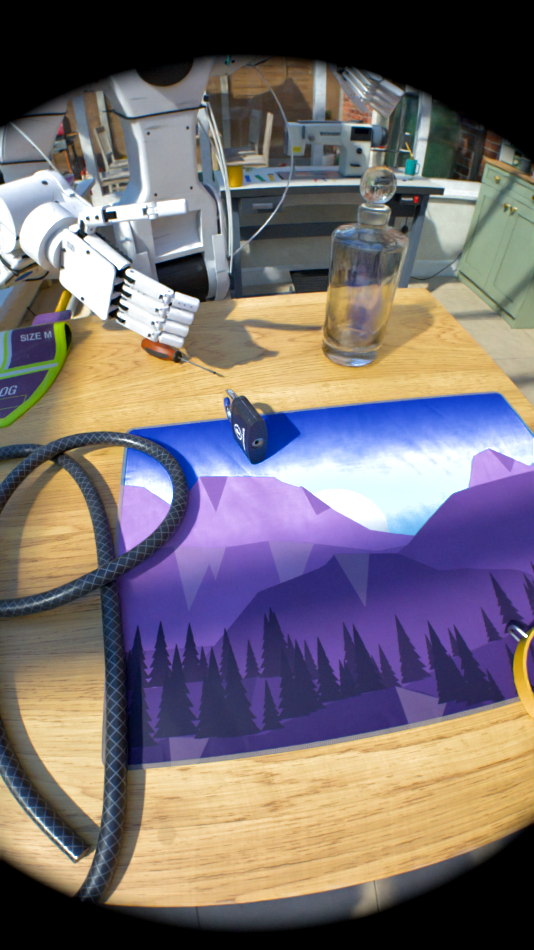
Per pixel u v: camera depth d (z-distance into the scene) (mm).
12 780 244
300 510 398
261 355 577
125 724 272
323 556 364
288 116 4717
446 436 456
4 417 510
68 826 232
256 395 519
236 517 395
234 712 285
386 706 283
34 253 401
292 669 303
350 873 218
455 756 259
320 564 359
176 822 242
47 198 401
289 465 436
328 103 4591
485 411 483
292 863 225
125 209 346
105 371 568
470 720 274
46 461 458
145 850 231
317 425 475
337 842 231
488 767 252
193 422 487
